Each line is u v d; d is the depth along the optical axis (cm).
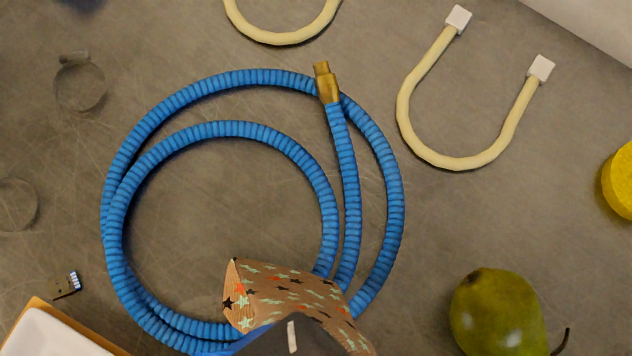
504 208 64.9
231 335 61.6
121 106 66.4
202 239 64.3
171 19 68.0
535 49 67.6
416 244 64.3
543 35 67.8
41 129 66.0
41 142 65.8
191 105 66.5
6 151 65.7
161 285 63.6
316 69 64.1
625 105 66.6
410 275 63.8
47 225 64.5
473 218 64.7
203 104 66.5
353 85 66.9
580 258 64.1
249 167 65.5
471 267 63.9
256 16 68.0
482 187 65.2
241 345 41.0
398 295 63.5
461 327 58.0
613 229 64.6
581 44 67.7
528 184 65.3
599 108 66.6
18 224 64.5
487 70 67.2
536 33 67.8
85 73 67.0
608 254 64.2
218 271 63.8
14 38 67.6
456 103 66.6
